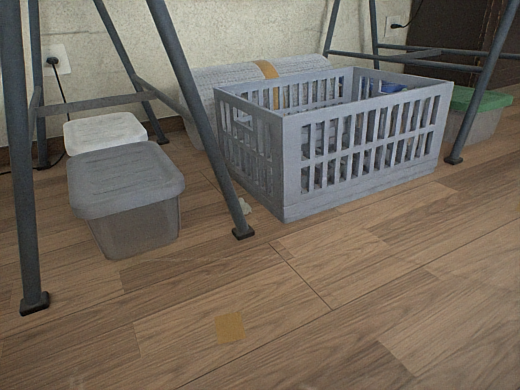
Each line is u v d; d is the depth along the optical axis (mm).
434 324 495
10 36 408
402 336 480
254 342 484
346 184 780
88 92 1170
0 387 444
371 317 512
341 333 490
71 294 586
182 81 525
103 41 1132
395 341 474
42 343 501
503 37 844
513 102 1471
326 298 549
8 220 815
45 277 628
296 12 1408
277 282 587
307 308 533
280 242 685
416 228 704
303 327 502
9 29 405
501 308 514
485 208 756
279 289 572
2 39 408
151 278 612
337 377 433
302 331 496
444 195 814
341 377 432
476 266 596
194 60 1293
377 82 1013
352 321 507
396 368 439
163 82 1272
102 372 455
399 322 501
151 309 548
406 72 1778
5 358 482
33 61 962
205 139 581
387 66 1753
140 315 538
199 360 464
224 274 611
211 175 978
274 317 521
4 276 637
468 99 1039
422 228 702
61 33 1072
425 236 678
